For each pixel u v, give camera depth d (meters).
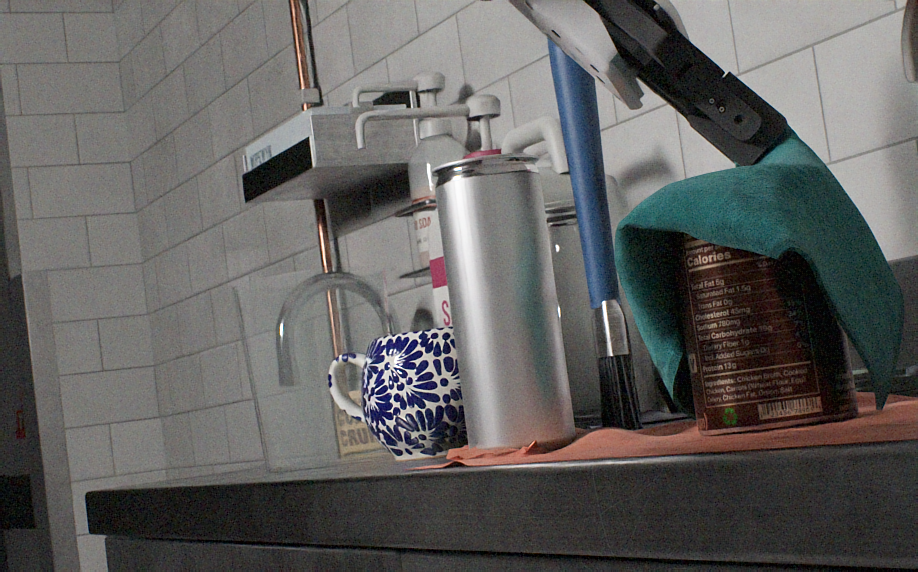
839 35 1.288
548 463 0.713
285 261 2.411
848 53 1.280
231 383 2.674
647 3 0.849
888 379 0.731
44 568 3.000
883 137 1.252
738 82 0.793
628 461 0.645
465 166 0.836
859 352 0.699
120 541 1.388
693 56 0.779
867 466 0.515
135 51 3.012
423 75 1.806
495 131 1.804
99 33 3.105
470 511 0.766
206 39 2.650
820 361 0.720
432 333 1.029
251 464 2.617
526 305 0.827
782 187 0.709
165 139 2.890
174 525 1.200
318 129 1.896
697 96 0.789
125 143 3.098
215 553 1.157
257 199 2.082
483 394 0.828
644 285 0.758
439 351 1.023
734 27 1.407
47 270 2.997
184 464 2.942
